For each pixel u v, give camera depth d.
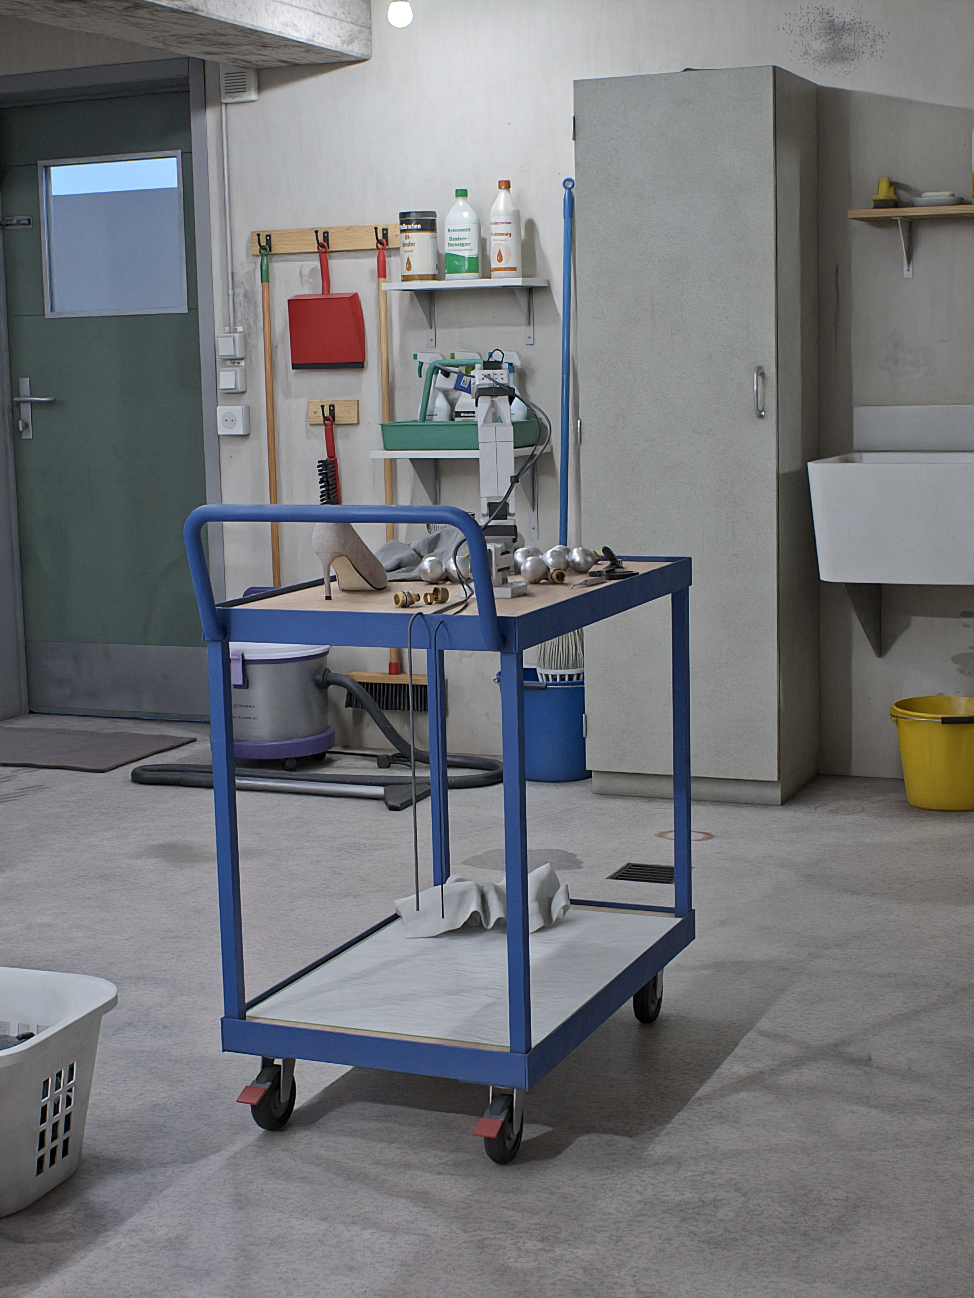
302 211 5.967
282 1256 2.682
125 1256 2.691
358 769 5.817
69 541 6.697
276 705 5.726
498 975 3.294
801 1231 2.717
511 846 2.860
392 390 5.936
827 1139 3.030
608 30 5.531
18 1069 2.766
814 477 4.940
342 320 5.887
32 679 6.832
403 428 5.622
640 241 5.114
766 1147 3.007
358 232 5.885
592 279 5.177
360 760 5.944
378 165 5.852
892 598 5.451
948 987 3.726
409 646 2.829
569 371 5.653
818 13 5.304
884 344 5.363
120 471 6.581
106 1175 2.963
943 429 5.323
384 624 2.883
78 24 5.041
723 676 5.192
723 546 5.143
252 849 4.908
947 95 5.207
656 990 3.562
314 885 4.562
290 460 6.099
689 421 5.131
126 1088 3.317
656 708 5.275
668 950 3.483
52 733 6.445
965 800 5.090
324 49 5.591
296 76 5.913
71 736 6.401
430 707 3.734
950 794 5.085
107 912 4.379
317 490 6.078
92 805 5.432
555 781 5.573
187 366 6.430
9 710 6.774
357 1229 2.761
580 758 5.572
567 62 5.589
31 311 6.628
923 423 5.341
